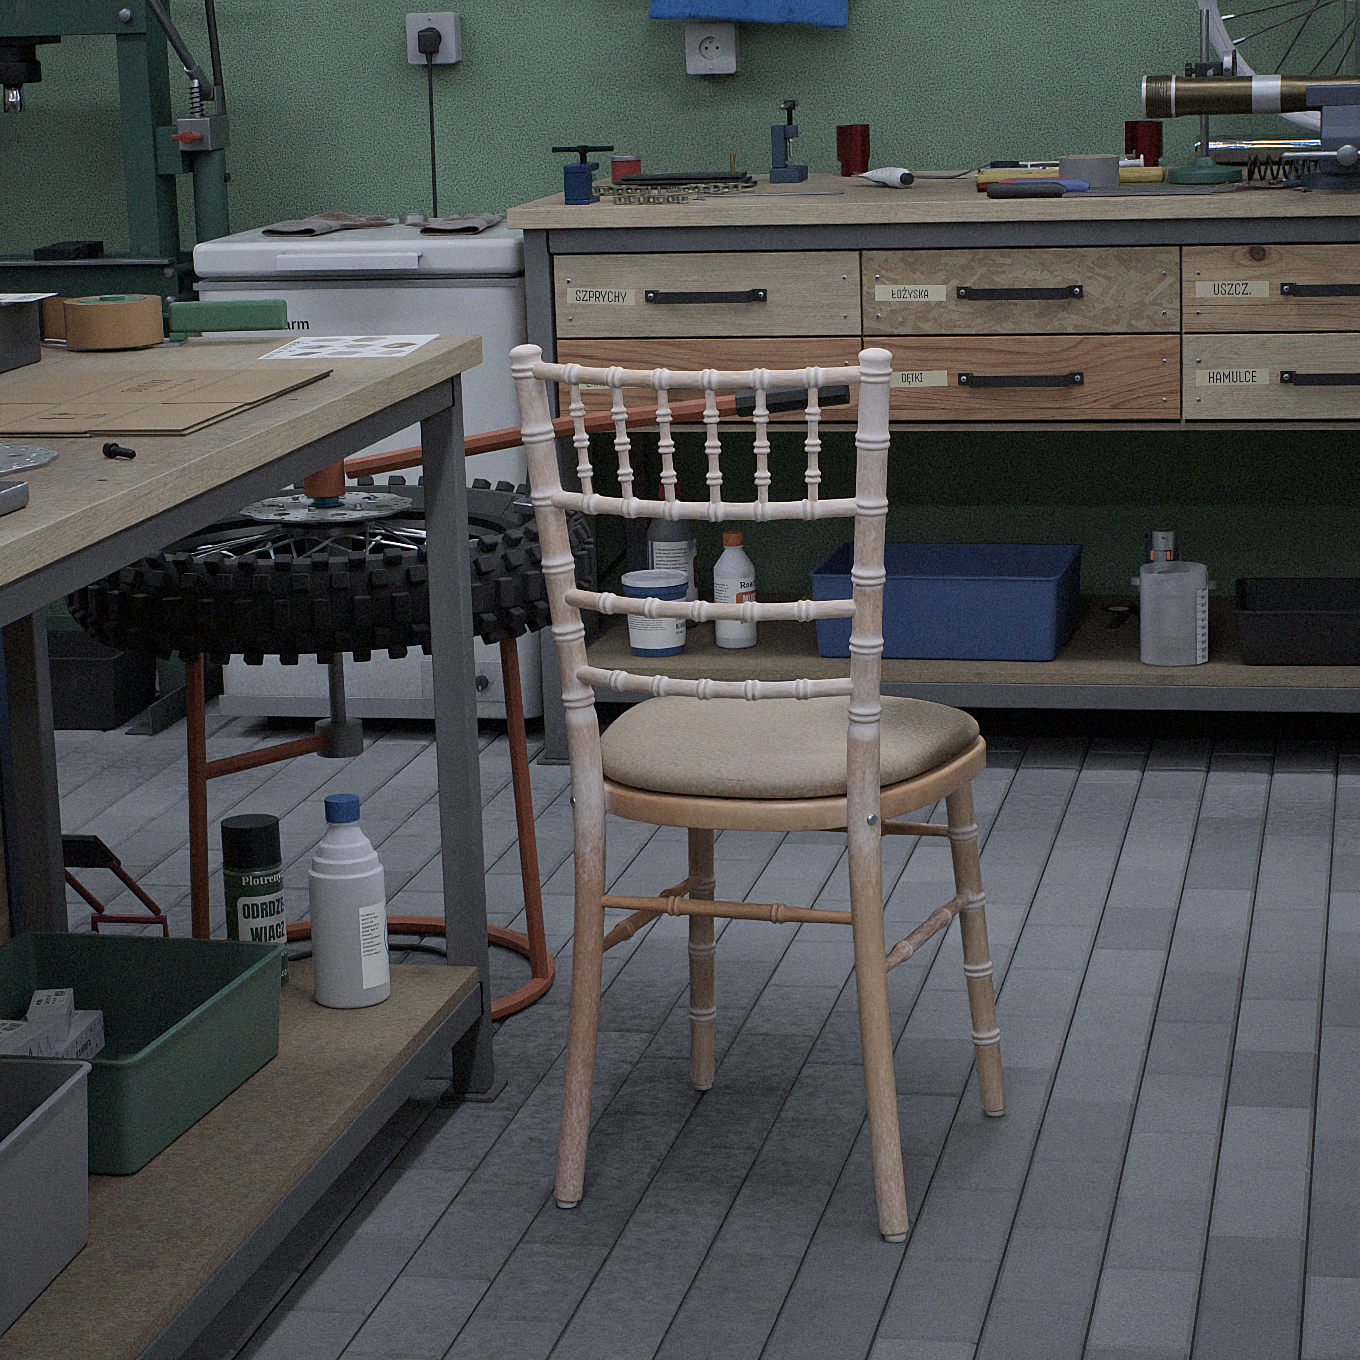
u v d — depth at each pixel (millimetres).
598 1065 4121
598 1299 3410
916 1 5934
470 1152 3836
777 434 6145
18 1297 2982
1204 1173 3695
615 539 6249
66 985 3738
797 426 5463
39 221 6352
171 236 6022
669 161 6083
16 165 6339
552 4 6068
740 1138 3853
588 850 3582
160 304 3861
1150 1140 3801
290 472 3303
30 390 3453
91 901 4595
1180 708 5407
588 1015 3615
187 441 3107
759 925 4682
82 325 3822
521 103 6117
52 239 6355
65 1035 3610
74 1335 2951
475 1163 3808
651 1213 3645
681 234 5415
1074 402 5341
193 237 6297
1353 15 5787
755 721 3656
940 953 4525
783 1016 4283
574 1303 3406
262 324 3878
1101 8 5871
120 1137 3316
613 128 6091
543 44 6086
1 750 4077
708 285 5423
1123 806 5244
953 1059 4096
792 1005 4326
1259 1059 4059
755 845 5092
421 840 5187
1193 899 4733
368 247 5664
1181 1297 3366
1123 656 5543
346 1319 3381
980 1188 3677
